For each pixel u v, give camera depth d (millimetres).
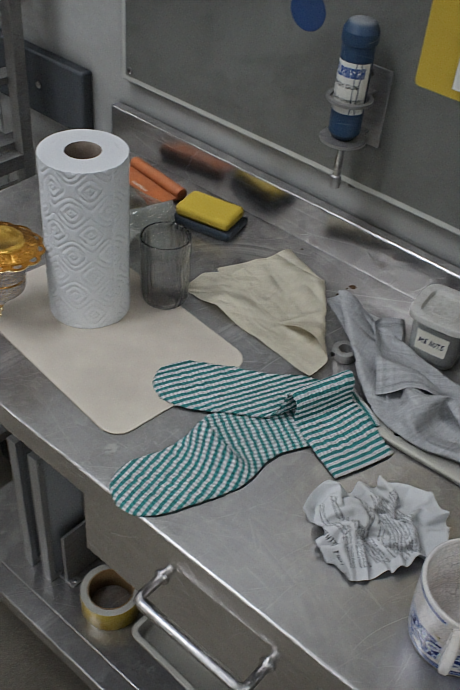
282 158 1226
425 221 1110
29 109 1446
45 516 1343
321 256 1220
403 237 1147
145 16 1252
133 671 1351
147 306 1098
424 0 946
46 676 1609
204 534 834
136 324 1069
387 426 952
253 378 1006
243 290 1123
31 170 1520
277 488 886
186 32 1213
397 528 849
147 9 1243
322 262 1209
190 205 1239
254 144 1250
